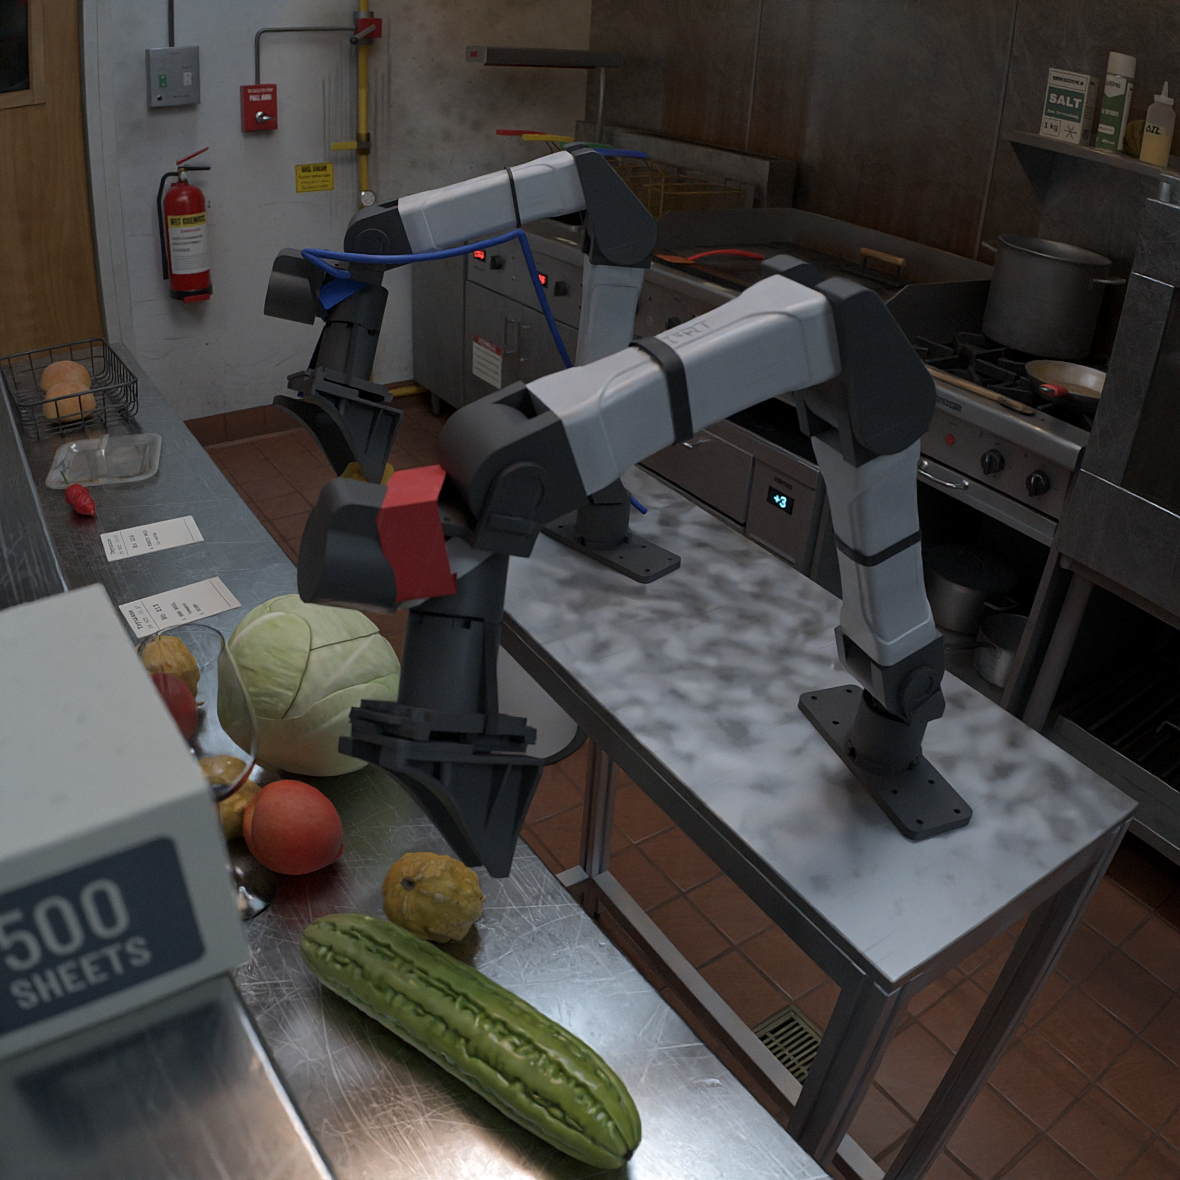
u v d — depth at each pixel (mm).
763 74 3060
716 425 2530
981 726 929
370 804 821
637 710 924
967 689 982
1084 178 2187
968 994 1735
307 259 930
